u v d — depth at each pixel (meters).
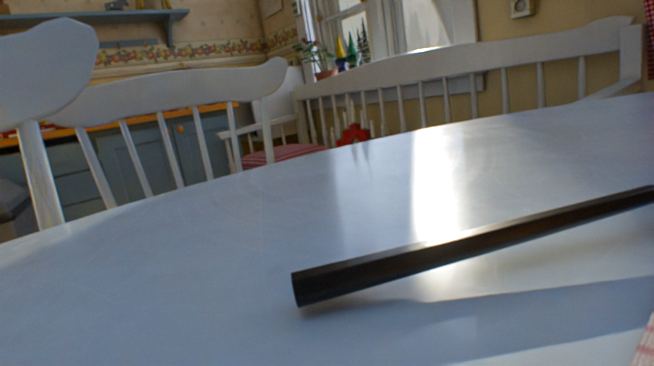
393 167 0.251
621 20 0.979
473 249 0.097
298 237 0.152
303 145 2.005
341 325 0.090
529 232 0.099
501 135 0.304
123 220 0.227
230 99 1.007
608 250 0.102
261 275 0.123
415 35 1.907
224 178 0.314
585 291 0.086
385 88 1.902
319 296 0.094
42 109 0.361
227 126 2.176
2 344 0.104
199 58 2.475
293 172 0.291
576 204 0.104
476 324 0.082
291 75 2.379
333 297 0.096
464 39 1.490
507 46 1.239
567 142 0.241
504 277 0.098
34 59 0.361
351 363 0.076
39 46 0.364
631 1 1.062
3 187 1.224
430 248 0.097
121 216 0.239
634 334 0.070
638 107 0.334
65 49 0.377
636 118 0.284
